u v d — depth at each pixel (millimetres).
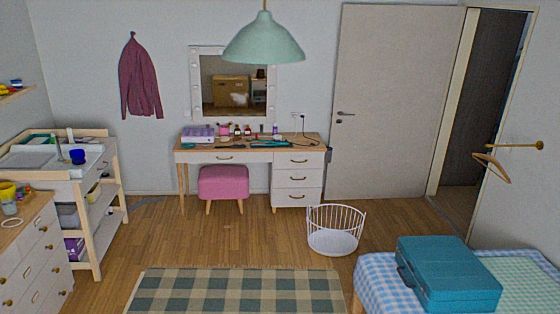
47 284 2326
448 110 3698
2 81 2835
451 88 3603
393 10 3215
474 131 4060
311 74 3579
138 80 3445
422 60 3426
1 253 1861
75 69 3420
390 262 2271
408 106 3606
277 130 3674
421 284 1939
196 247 3219
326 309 2615
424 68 3460
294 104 3695
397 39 3323
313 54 3500
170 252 3151
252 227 3506
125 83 3384
